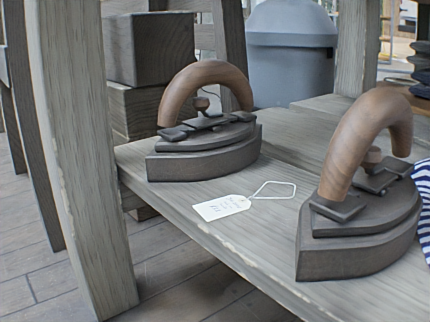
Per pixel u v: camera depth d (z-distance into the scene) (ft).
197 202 1.079
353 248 0.691
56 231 1.952
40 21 0.985
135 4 3.827
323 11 3.475
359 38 2.219
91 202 1.292
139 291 1.687
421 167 1.147
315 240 0.714
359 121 0.671
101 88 1.191
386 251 0.713
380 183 0.784
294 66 3.468
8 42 1.604
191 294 1.669
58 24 1.026
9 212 2.386
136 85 1.929
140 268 1.856
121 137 2.140
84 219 1.292
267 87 3.658
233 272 1.817
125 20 1.831
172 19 1.937
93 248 1.352
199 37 2.961
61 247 1.984
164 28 1.924
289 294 0.728
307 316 0.697
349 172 0.668
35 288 1.662
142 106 2.063
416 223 0.777
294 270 0.772
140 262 1.904
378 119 0.677
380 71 8.542
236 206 1.045
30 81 1.723
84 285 1.423
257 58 3.630
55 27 1.023
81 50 1.103
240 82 1.292
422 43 2.806
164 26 1.920
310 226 0.764
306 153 1.427
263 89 3.696
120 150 1.508
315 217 0.729
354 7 2.171
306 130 1.705
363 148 0.667
